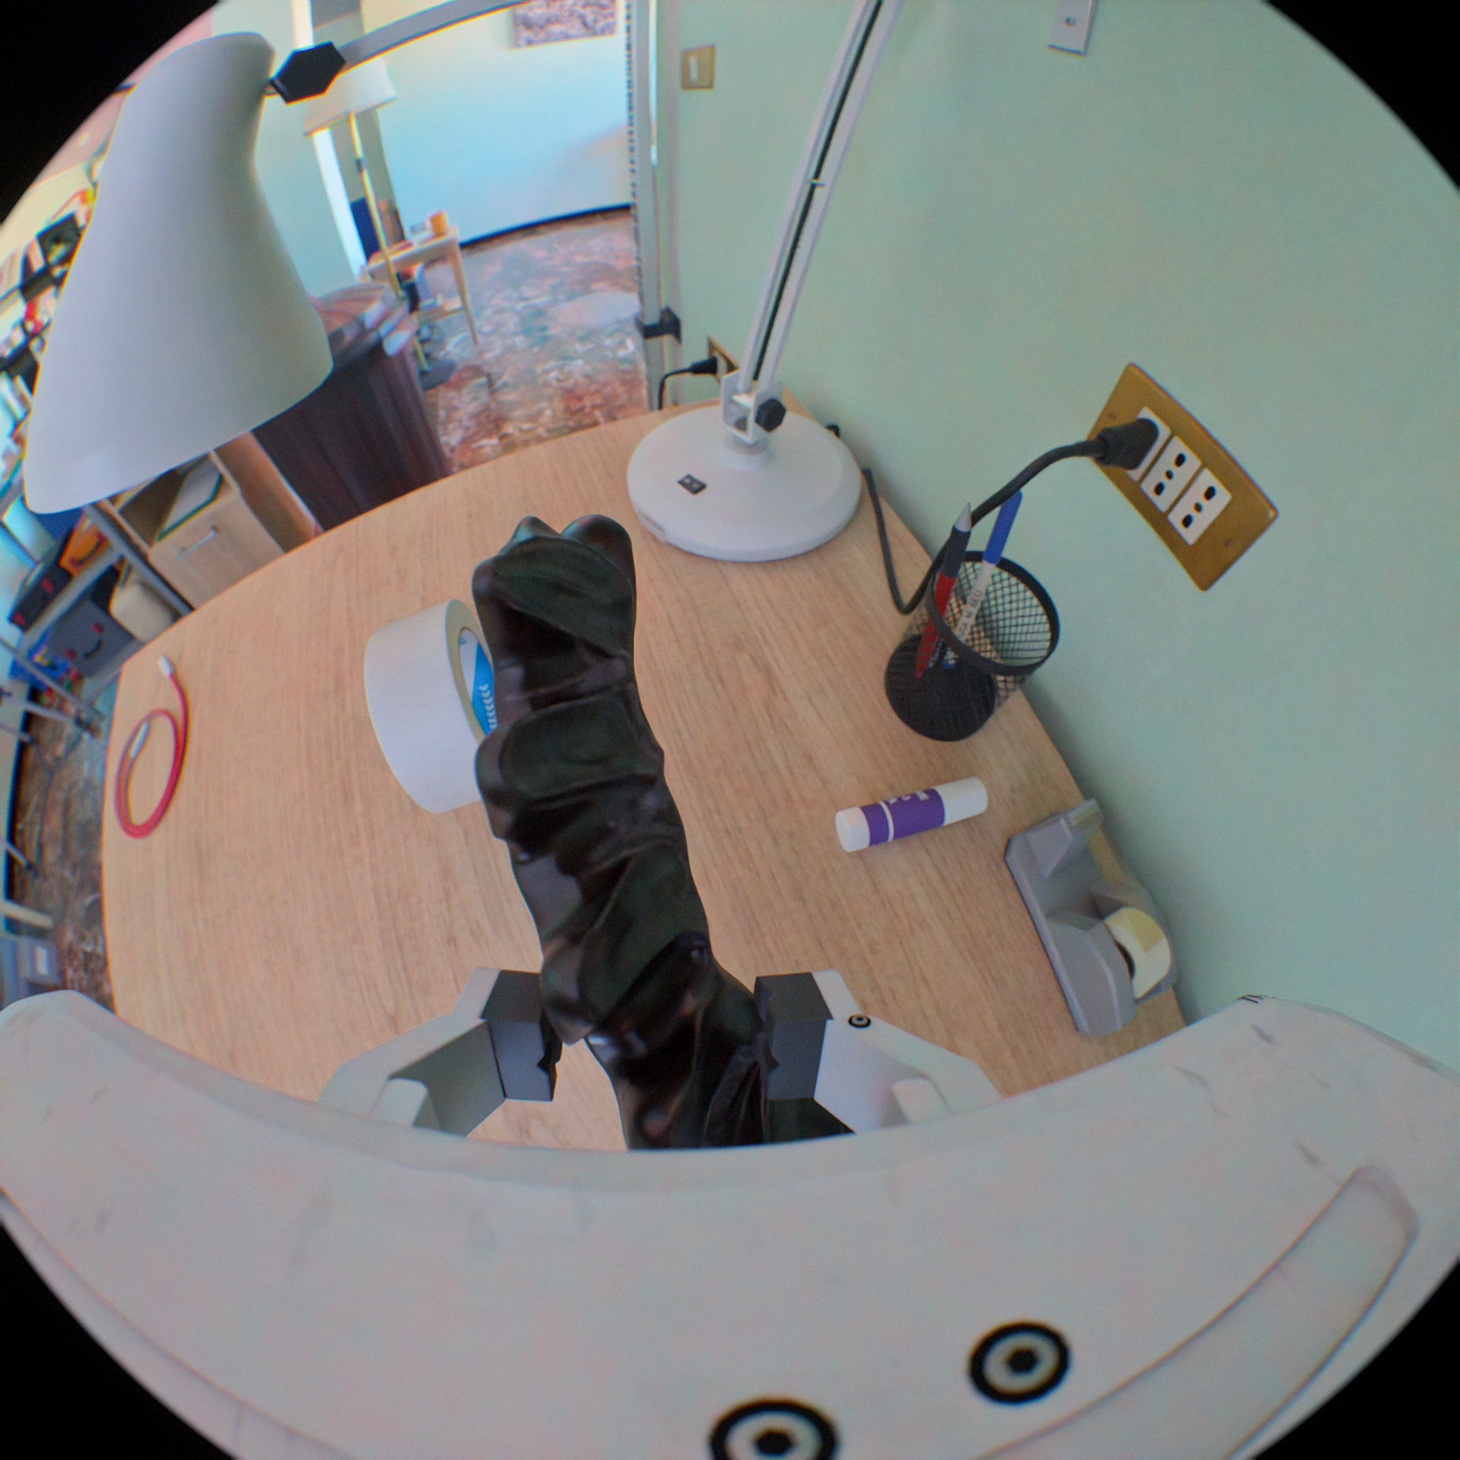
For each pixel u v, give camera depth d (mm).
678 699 360
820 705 363
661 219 672
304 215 922
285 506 1205
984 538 399
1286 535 167
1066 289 217
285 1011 252
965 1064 63
